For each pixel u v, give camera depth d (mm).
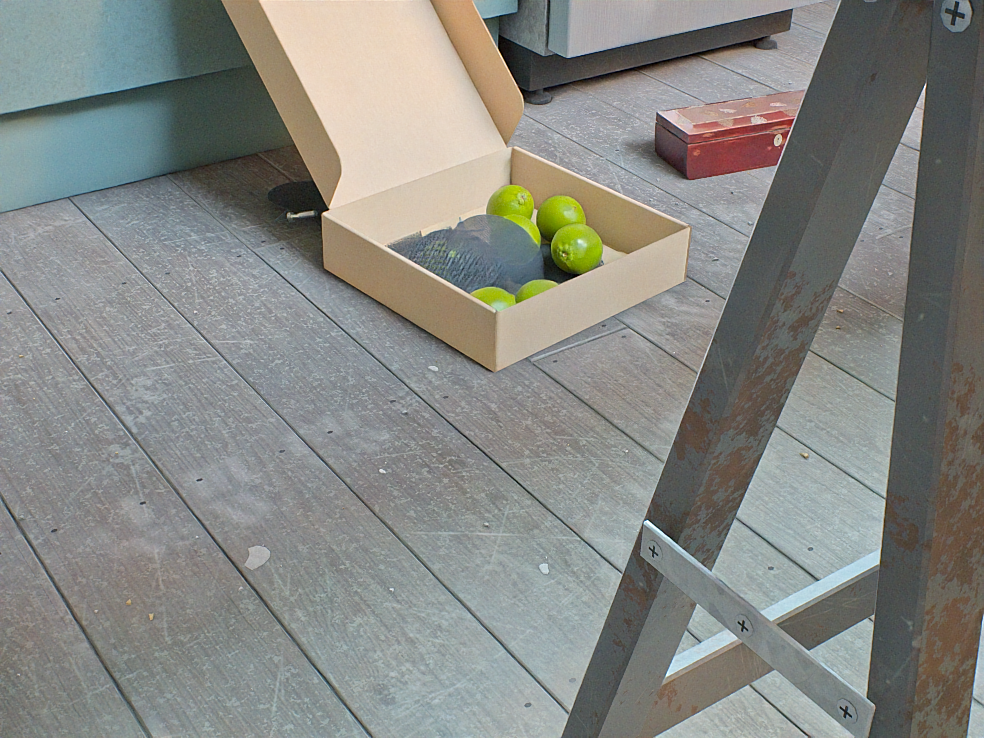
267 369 1449
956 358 450
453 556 1195
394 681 1064
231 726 1021
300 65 1646
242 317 1541
